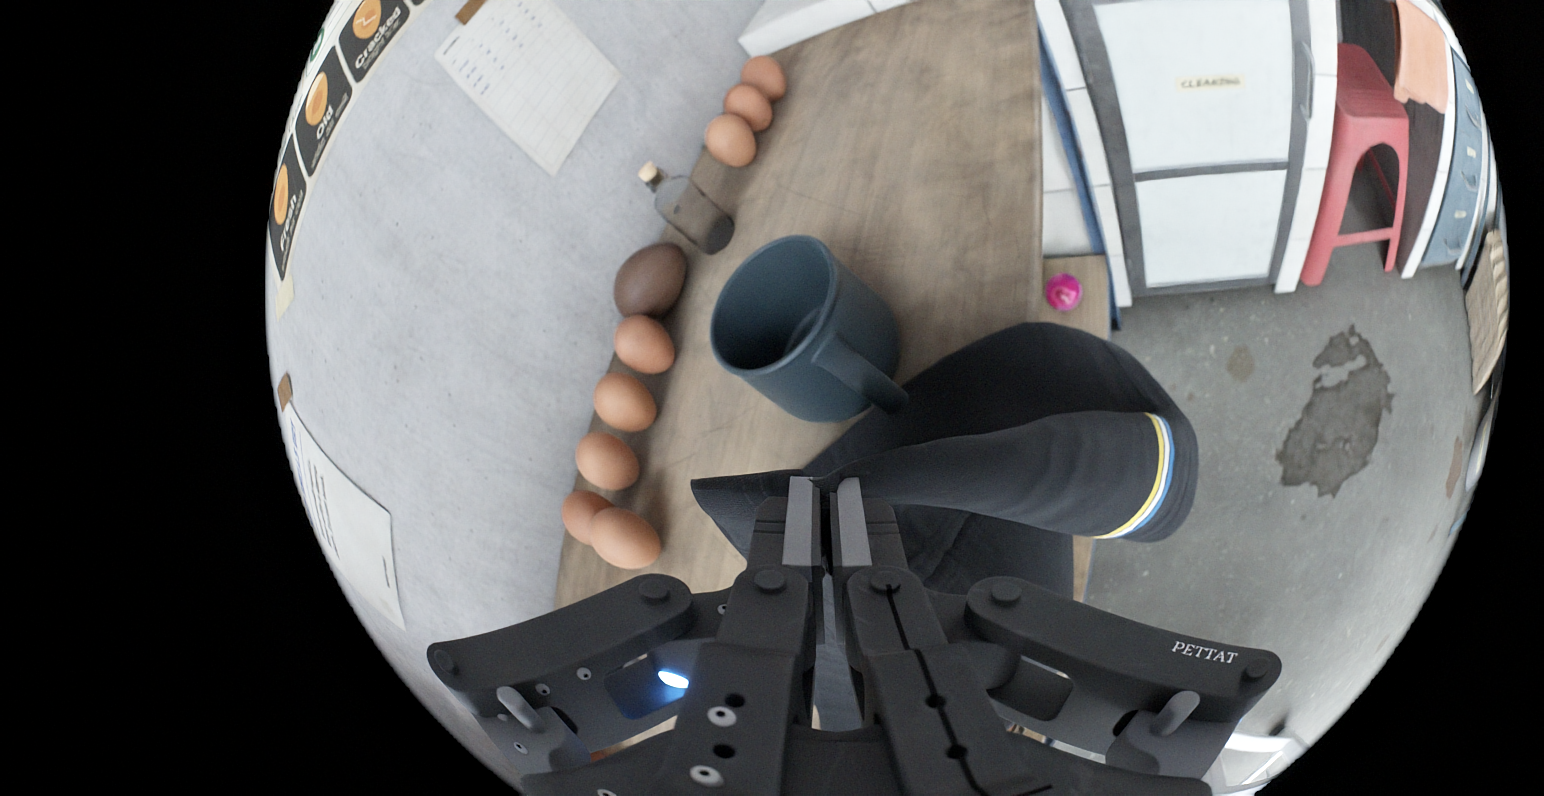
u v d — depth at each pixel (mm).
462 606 226
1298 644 448
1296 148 546
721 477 120
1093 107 651
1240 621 585
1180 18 465
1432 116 326
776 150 486
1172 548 758
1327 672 303
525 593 306
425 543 218
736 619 61
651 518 323
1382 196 735
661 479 338
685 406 364
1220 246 799
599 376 447
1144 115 615
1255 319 889
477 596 251
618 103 477
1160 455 185
